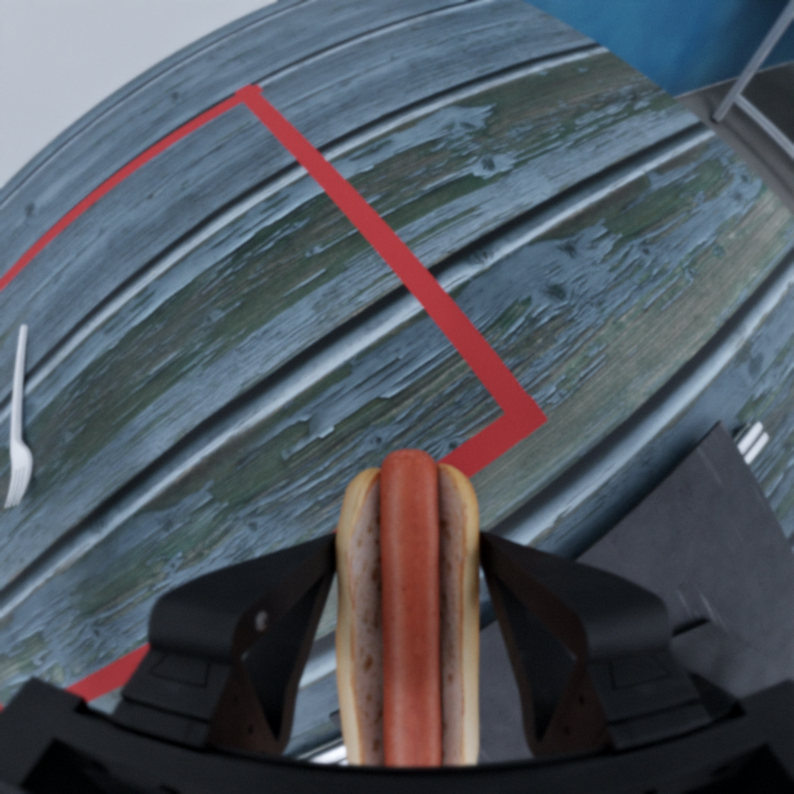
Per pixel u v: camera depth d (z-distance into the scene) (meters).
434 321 0.312
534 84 0.371
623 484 0.275
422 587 0.111
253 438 0.301
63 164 0.410
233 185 0.360
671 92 1.419
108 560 0.287
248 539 0.285
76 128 0.430
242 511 0.290
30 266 0.370
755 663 0.200
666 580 0.233
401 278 0.321
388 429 0.296
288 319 0.320
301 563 0.098
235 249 0.341
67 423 0.317
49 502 0.301
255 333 0.320
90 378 0.325
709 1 0.863
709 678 0.203
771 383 0.280
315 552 0.109
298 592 0.095
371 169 0.350
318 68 0.398
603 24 0.865
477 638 0.115
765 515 0.234
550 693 0.080
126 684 0.051
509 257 0.320
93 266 0.355
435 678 0.105
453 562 0.119
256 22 0.448
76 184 0.394
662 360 0.293
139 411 0.313
